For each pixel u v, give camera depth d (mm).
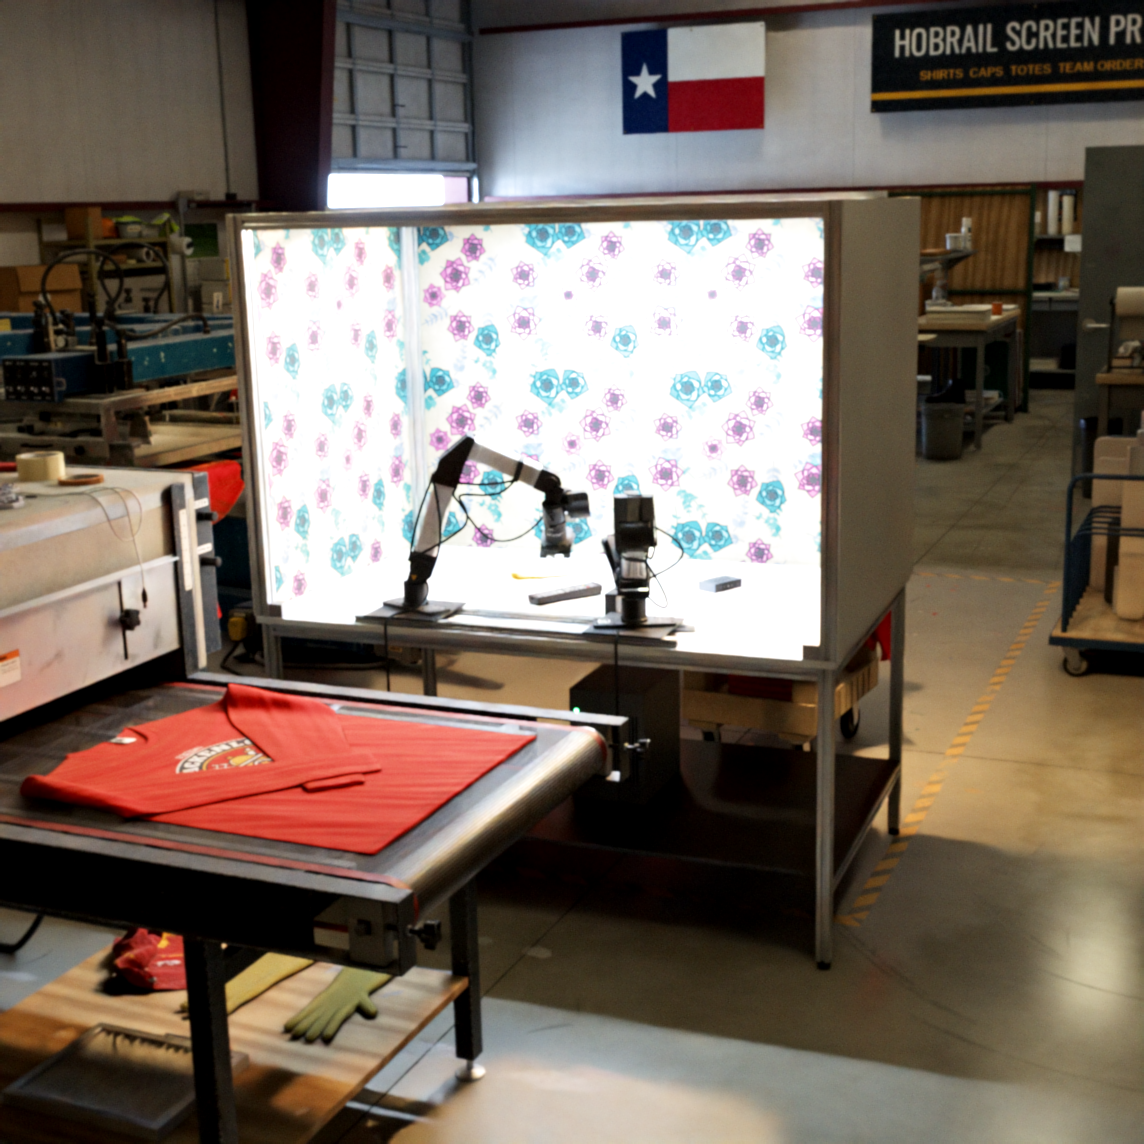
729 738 5489
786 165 16100
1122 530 6123
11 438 5246
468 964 3314
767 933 4021
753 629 3928
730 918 4110
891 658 4508
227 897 2475
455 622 3985
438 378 4883
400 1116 3250
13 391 5172
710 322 4536
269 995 3257
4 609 2938
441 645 4011
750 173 16260
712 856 3922
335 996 3218
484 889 4322
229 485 5835
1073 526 8838
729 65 15907
